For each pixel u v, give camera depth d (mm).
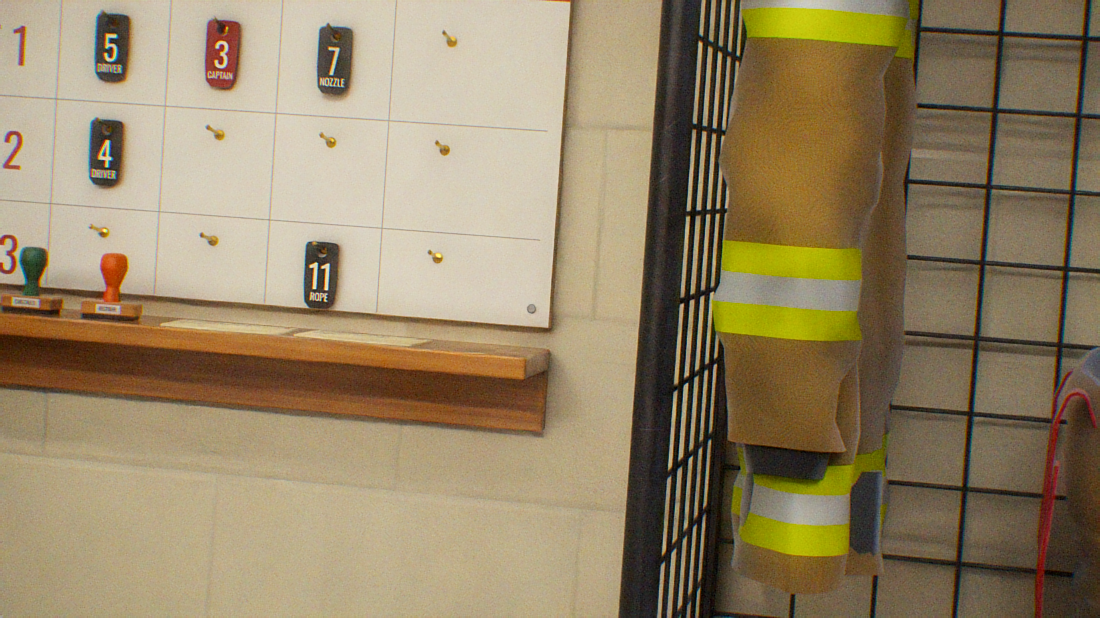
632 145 2334
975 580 2290
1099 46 2241
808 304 1779
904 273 1946
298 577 2426
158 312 2441
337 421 2409
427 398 2366
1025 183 2261
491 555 2384
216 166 2400
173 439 2445
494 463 2379
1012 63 2258
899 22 1787
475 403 2357
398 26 2355
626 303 2344
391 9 2355
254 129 2390
